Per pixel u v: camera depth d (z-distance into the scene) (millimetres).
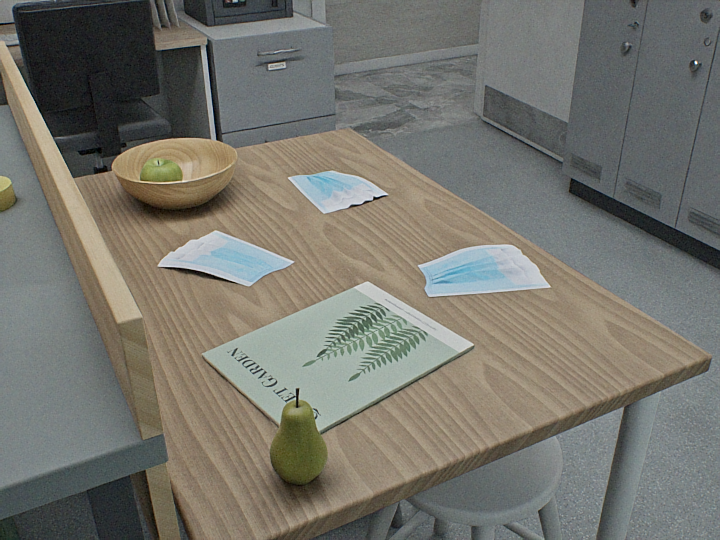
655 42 2528
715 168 2438
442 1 4999
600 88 2801
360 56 4892
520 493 1117
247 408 849
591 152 2924
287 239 1214
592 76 2822
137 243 1208
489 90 3892
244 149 1580
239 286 1086
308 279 1101
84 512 1674
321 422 818
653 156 2655
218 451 789
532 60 3507
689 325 2296
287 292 1069
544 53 3414
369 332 968
